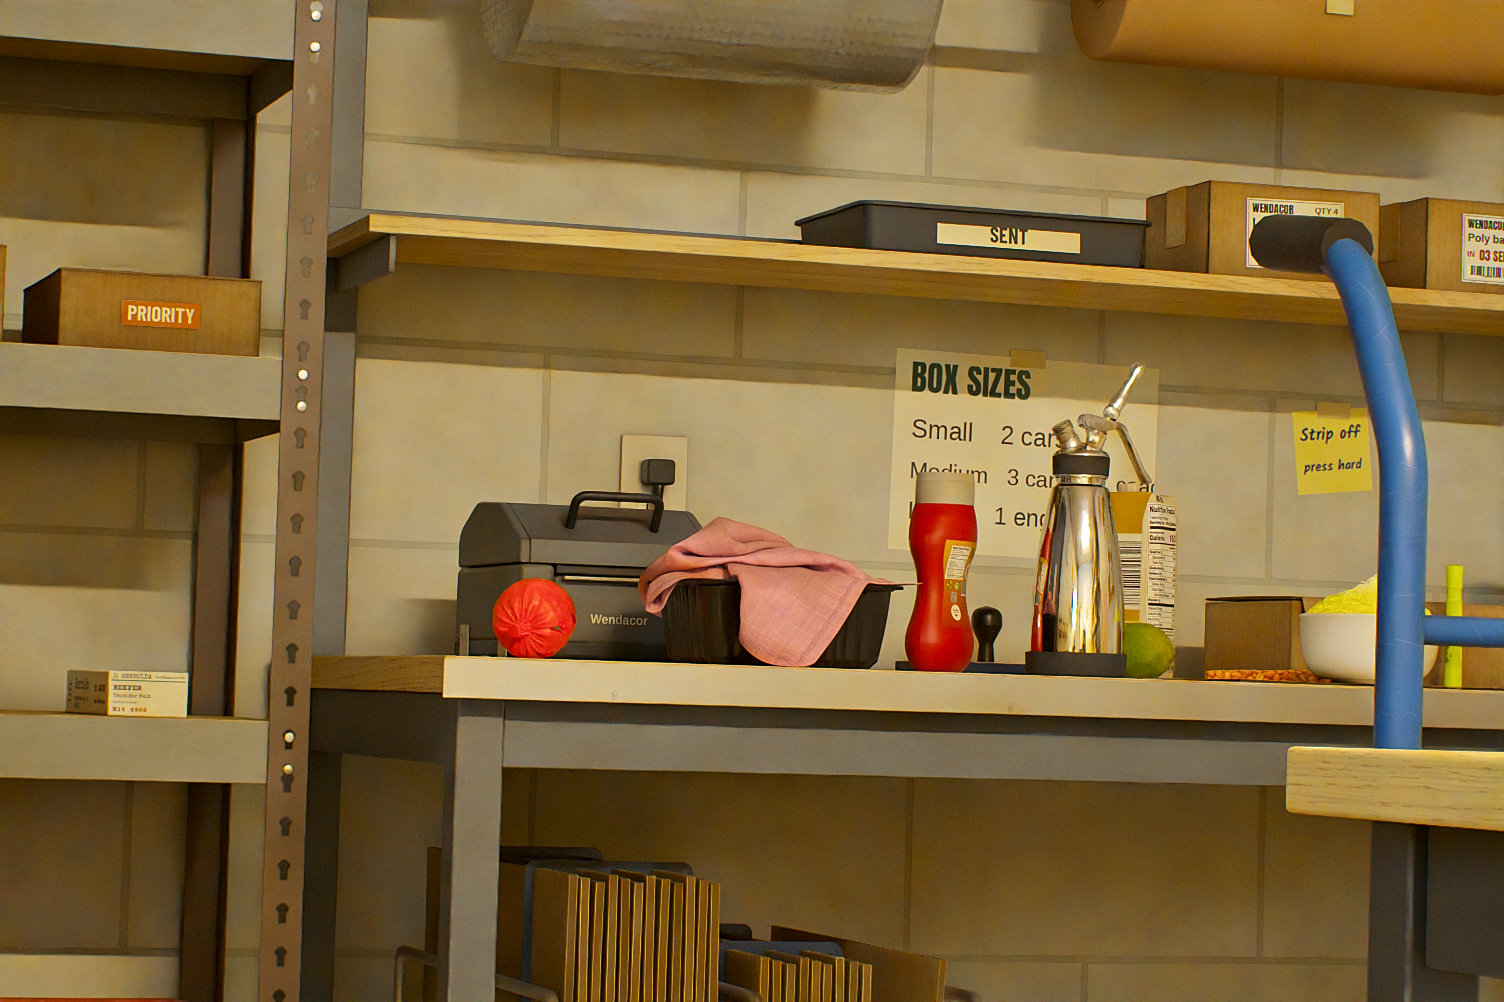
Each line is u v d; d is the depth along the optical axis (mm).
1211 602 3913
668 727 3154
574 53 3604
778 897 3896
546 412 3837
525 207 3839
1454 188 4182
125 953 3679
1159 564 3802
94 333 3359
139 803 3690
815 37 3620
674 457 3873
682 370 3886
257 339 3406
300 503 3351
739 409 3904
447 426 3804
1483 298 3853
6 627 3655
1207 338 4078
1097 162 4044
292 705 3341
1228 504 4078
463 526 3614
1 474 3659
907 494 3958
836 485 3935
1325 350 4123
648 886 3221
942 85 3990
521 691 3076
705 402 3892
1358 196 3850
